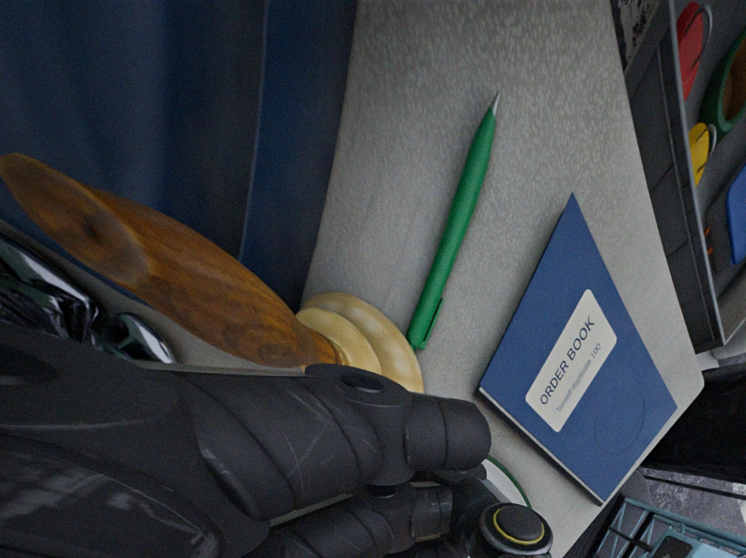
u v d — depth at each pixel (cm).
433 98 15.8
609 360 23.4
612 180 19.4
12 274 14.4
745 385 59.2
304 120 13.2
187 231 7.0
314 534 6.2
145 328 15.5
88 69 9.0
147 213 6.5
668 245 72.2
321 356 11.8
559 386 23.0
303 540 6.1
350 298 16.7
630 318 22.4
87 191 5.7
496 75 16.2
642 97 59.0
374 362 15.0
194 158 10.2
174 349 16.7
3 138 9.1
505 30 15.8
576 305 20.7
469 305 19.5
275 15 11.3
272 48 11.4
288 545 5.8
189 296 6.7
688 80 60.4
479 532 8.0
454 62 15.6
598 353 22.8
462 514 8.8
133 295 10.5
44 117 9.1
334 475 5.1
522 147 17.4
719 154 77.4
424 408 6.4
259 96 11.5
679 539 45.5
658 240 21.9
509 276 19.6
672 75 55.3
